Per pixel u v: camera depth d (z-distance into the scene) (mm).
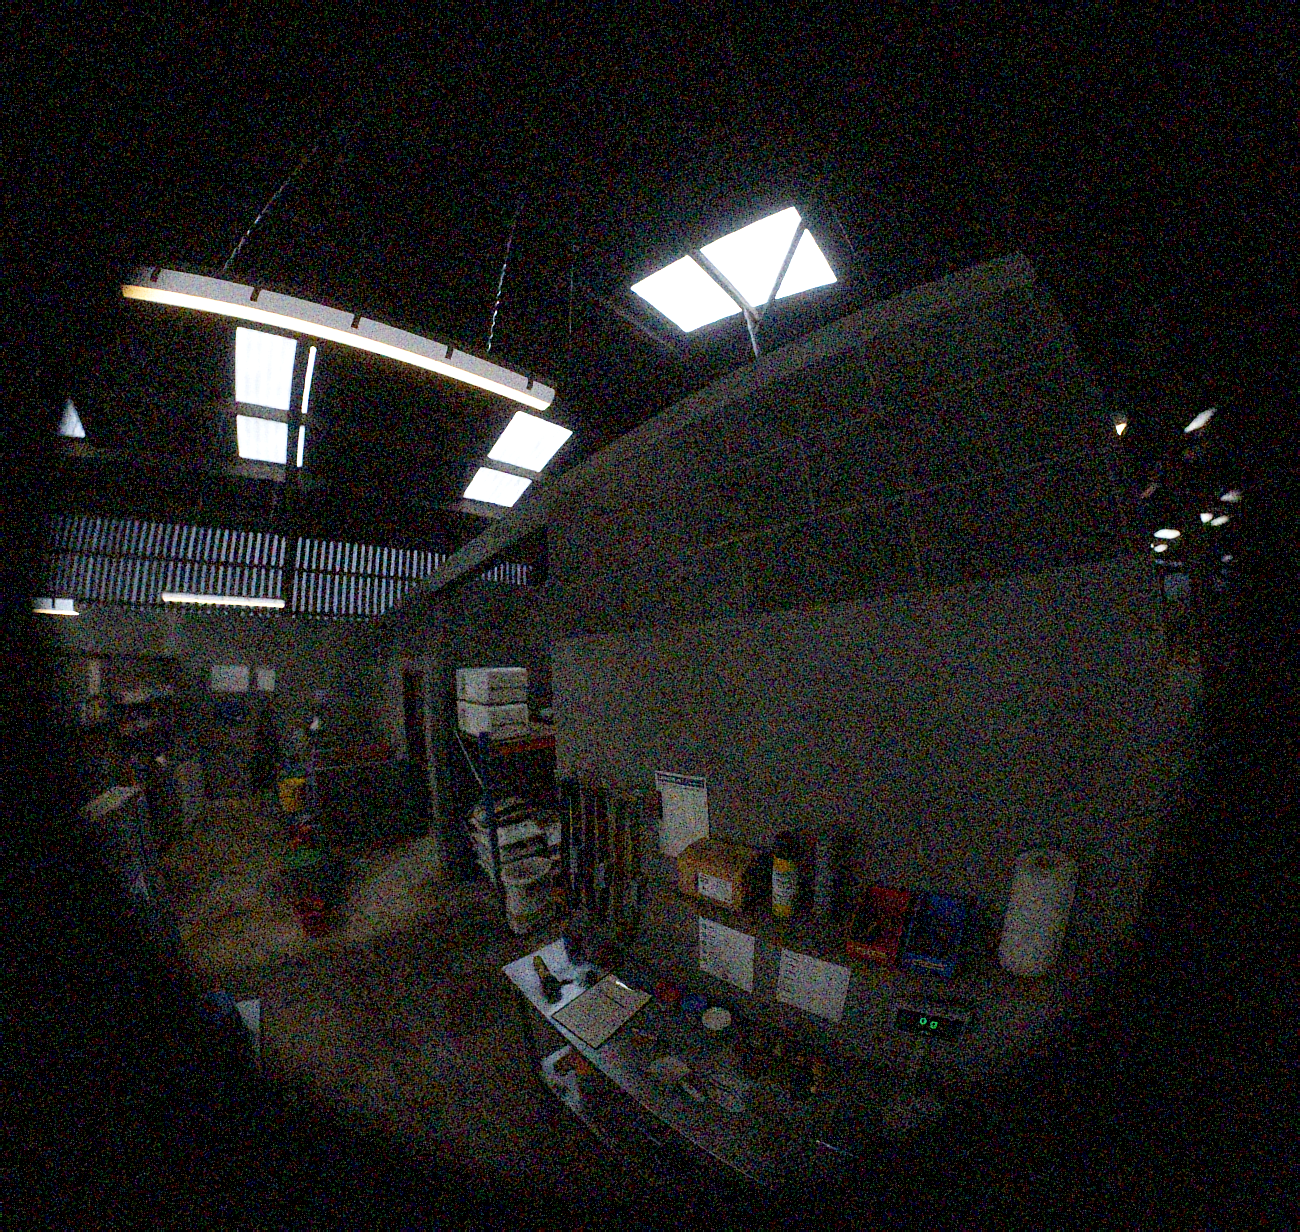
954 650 654
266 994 1121
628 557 1364
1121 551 412
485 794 2659
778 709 937
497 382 1184
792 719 907
